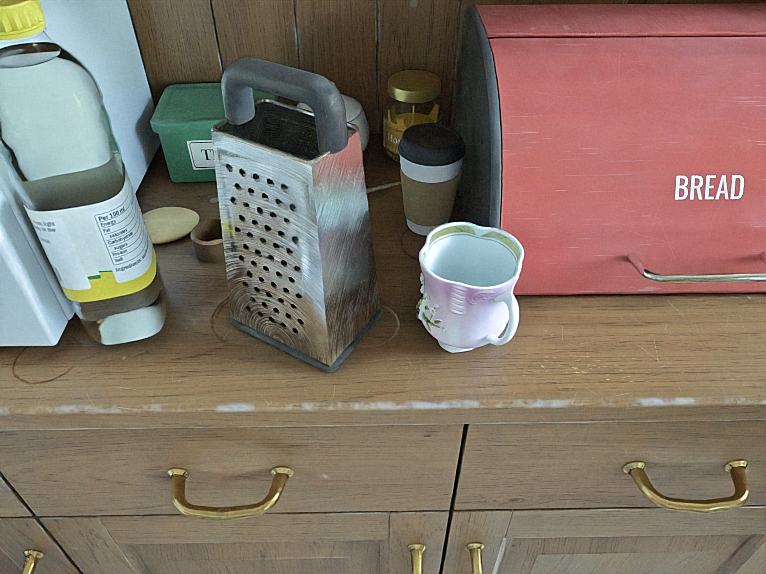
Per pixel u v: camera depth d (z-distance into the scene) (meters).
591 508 0.617
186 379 0.492
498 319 0.489
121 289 0.473
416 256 0.609
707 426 0.516
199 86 0.723
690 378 0.493
